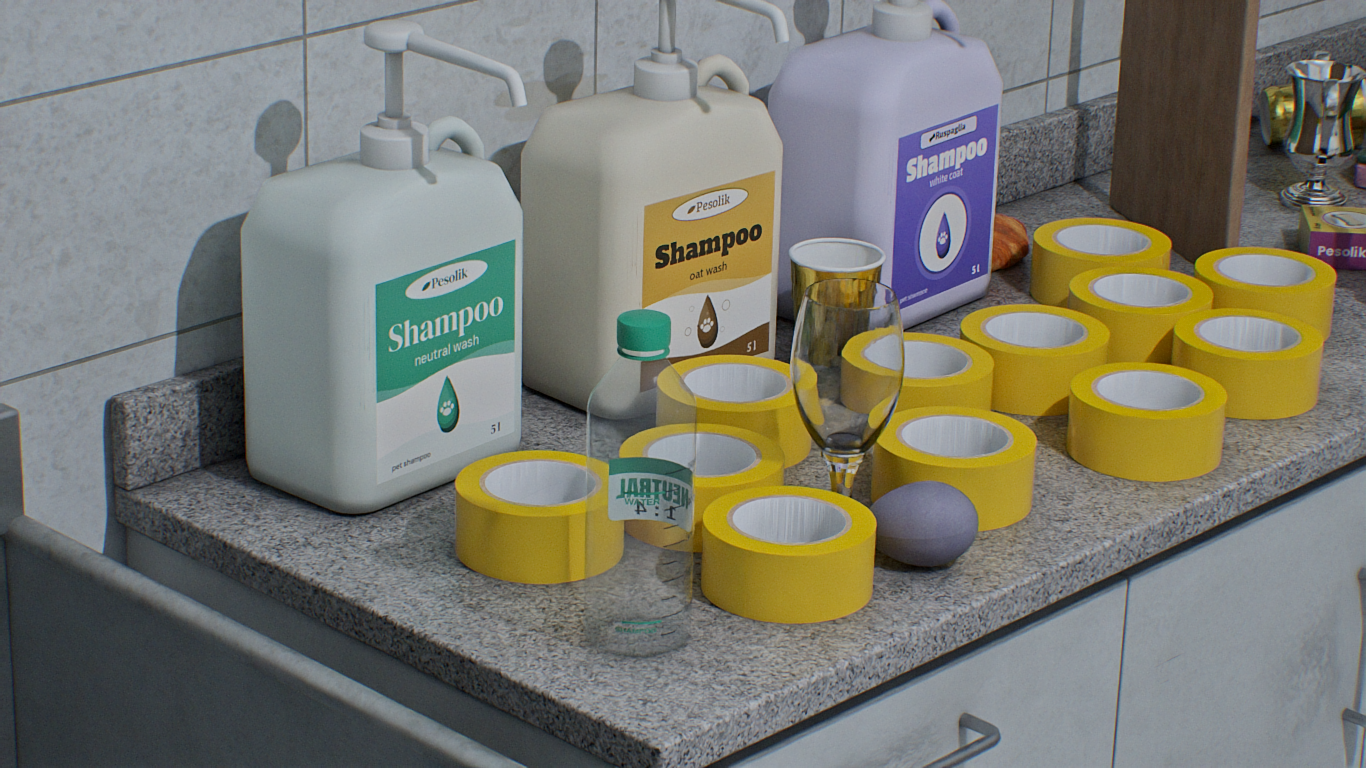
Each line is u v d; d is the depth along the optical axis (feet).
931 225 8.746
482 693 6.886
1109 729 7.897
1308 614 8.465
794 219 8.727
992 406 8.287
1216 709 8.250
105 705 7.323
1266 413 8.265
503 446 7.838
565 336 8.152
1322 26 11.070
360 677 7.237
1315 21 11.029
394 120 7.464
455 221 7.512
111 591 7.160
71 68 7.286
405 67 8.028
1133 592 7.804
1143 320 8.513
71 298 7.465
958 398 8.009
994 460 7.542
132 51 7.398
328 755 6.757
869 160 8.519
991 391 8.133
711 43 8.826
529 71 8.347
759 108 8.183
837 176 8.590
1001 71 9.813
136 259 7.574
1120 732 7.938
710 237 8.133
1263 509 8.180
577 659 6.883
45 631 7.427
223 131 7.659
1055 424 8.206
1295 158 9.856
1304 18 10.973
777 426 7.833
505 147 8.360
